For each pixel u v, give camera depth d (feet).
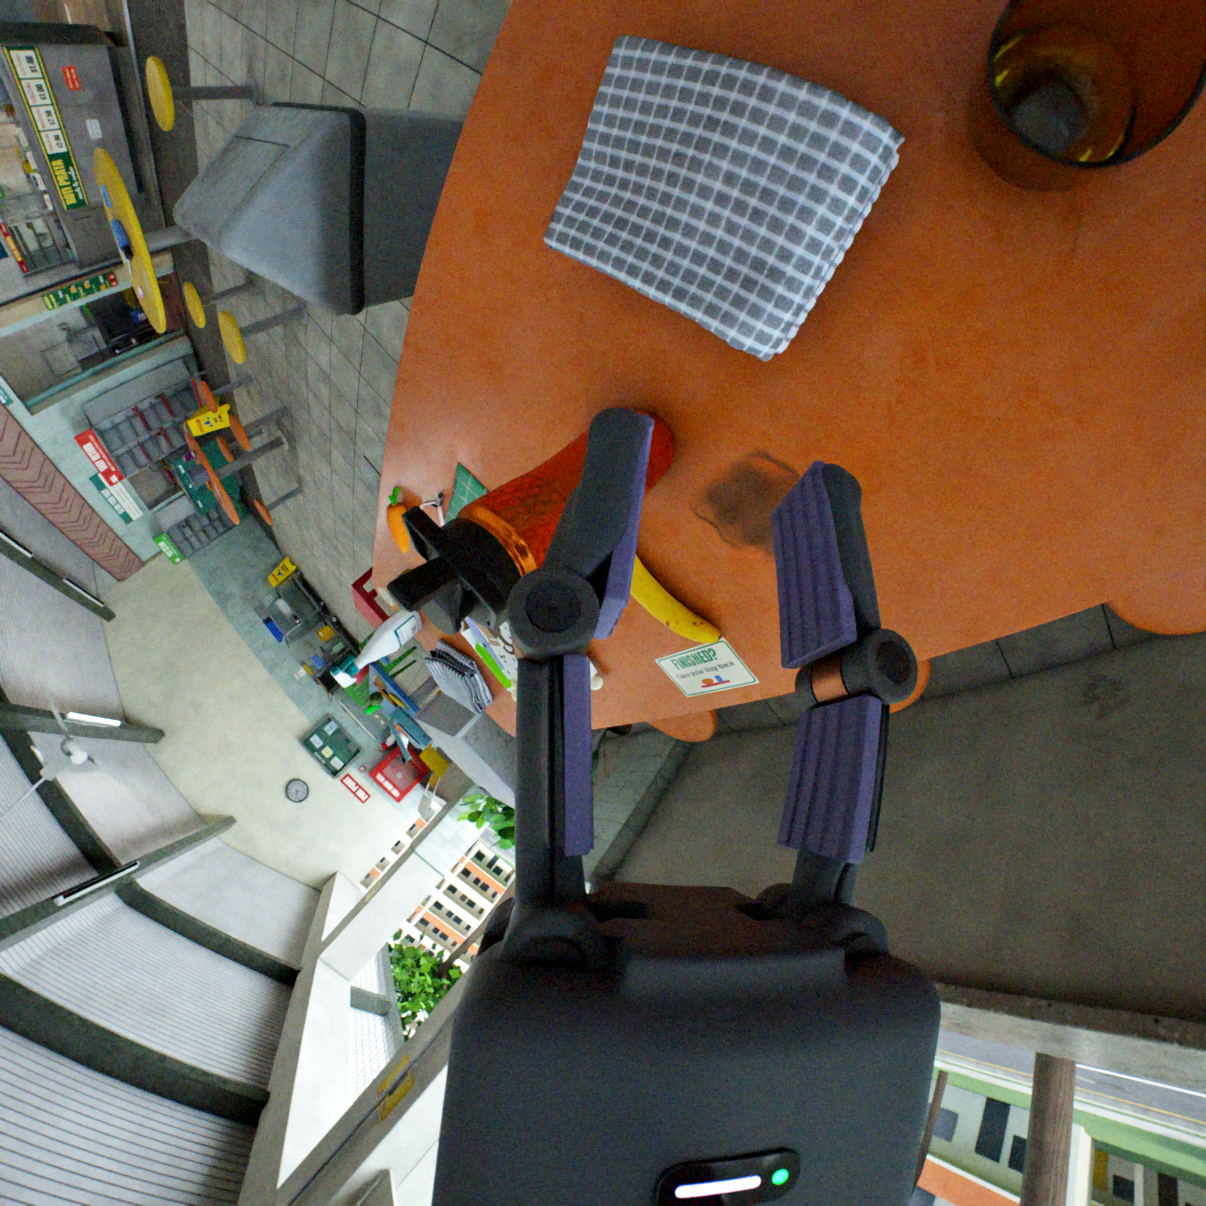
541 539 0.805
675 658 1.794
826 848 0.205
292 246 1.603
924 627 1.038
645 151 0.570
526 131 0.782
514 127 0.785
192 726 16.799
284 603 20.158
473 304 1.246
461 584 0.706
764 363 0.902
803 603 0.291
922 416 0.759
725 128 0.474
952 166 0.442
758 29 0.434
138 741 13.707
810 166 0.456
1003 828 2.226
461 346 1.395
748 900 0.227
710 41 0.485
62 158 4.192
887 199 0.544
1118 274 0.372
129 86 4.211
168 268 8.776
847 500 0.280
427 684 8.467
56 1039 2.589
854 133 0.393
